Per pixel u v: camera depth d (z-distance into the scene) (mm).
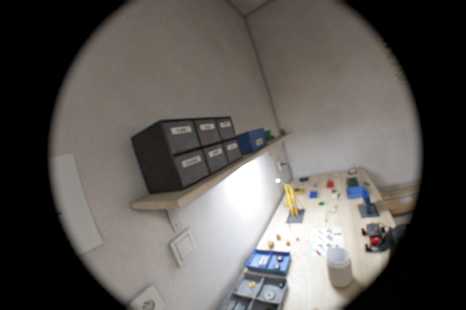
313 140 1556
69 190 287
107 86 396
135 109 456
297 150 1651
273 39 1514
